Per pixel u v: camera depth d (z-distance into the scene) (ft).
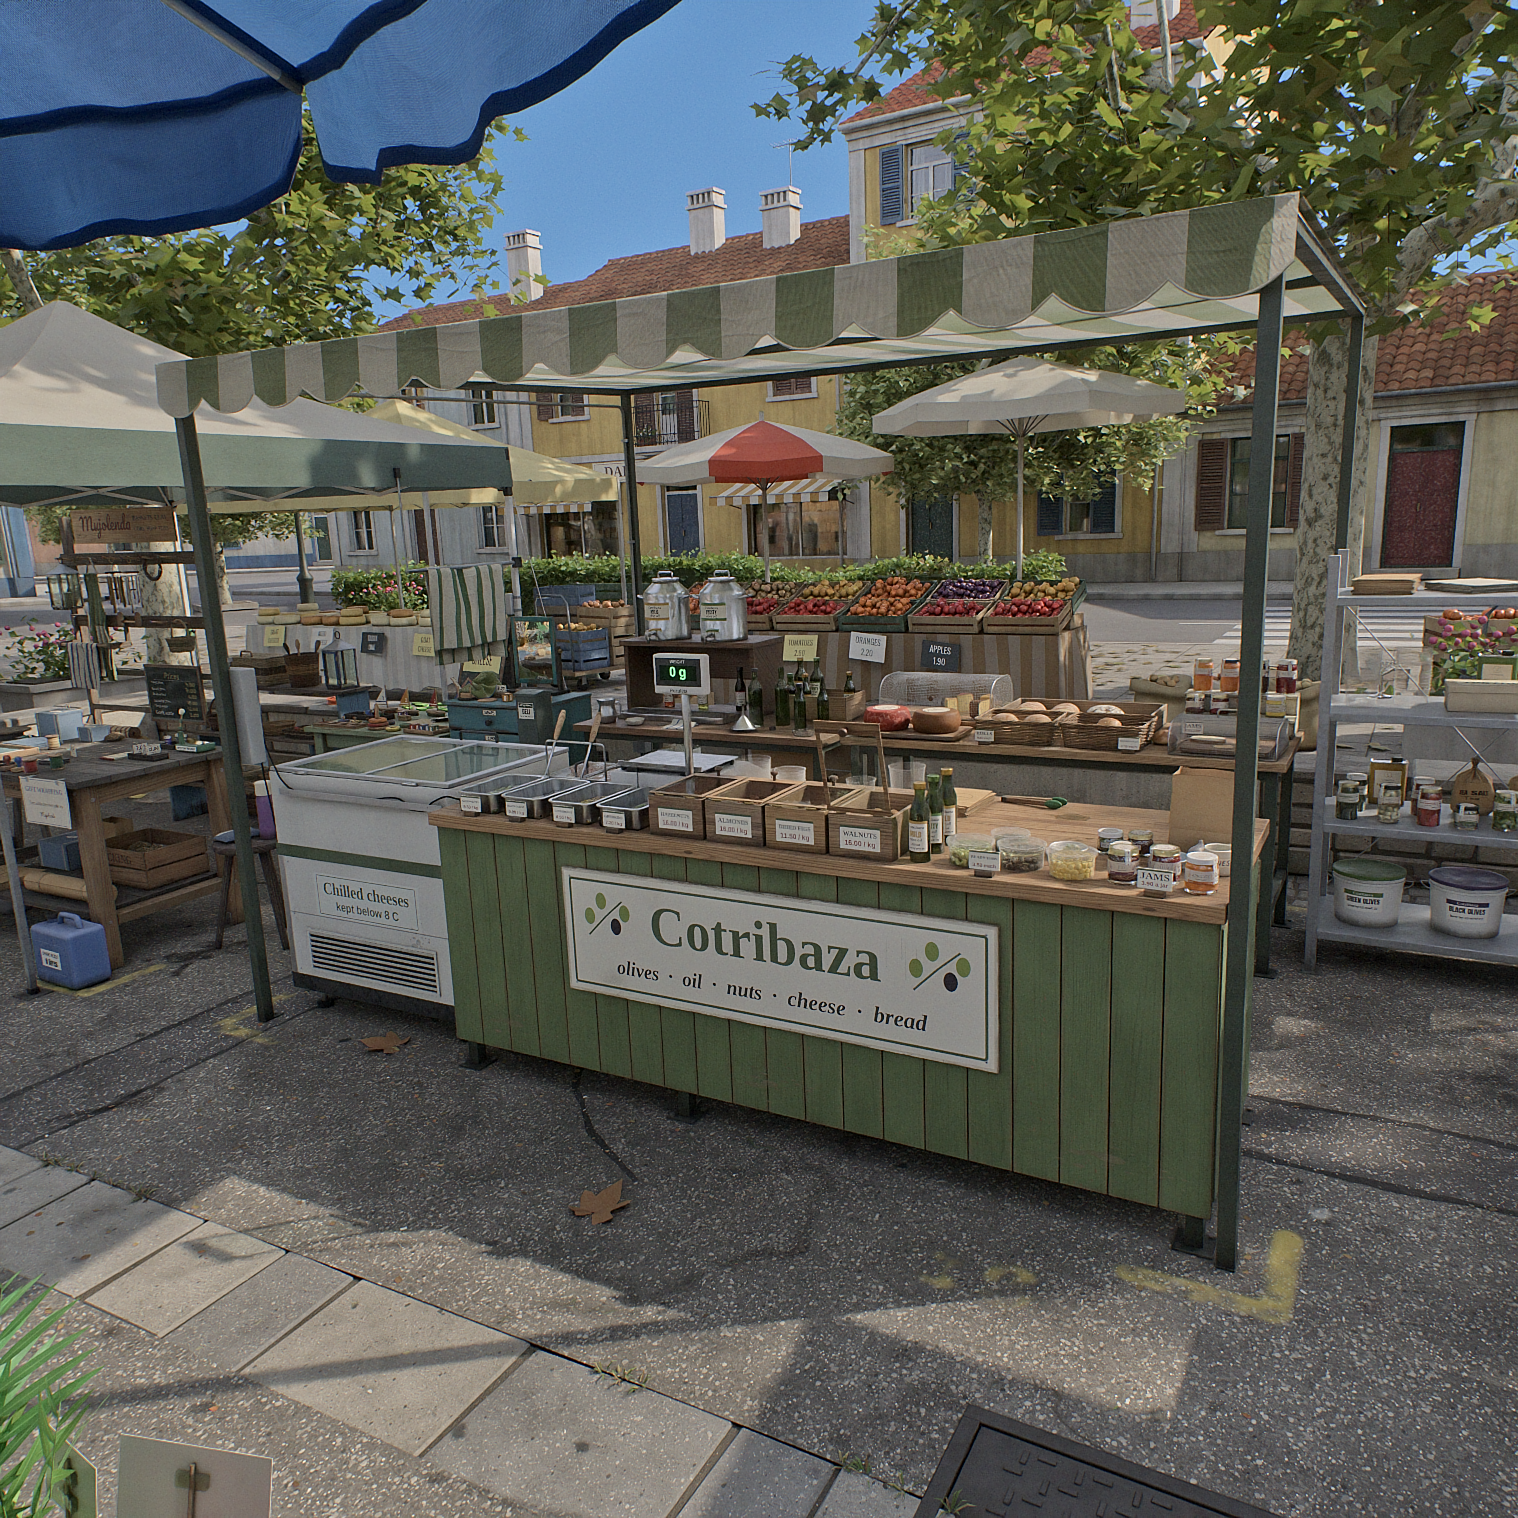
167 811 25.003
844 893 9.965
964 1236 9.436
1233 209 7.436
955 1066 9.781
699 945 10.773
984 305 8.265
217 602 13.152
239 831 13.610
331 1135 11.420
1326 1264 8.972
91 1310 9.063
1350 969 14.345
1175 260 7.635
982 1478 7.160
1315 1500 6.938
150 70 4.167
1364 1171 10.153
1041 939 9.187
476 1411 7.846
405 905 13.138
